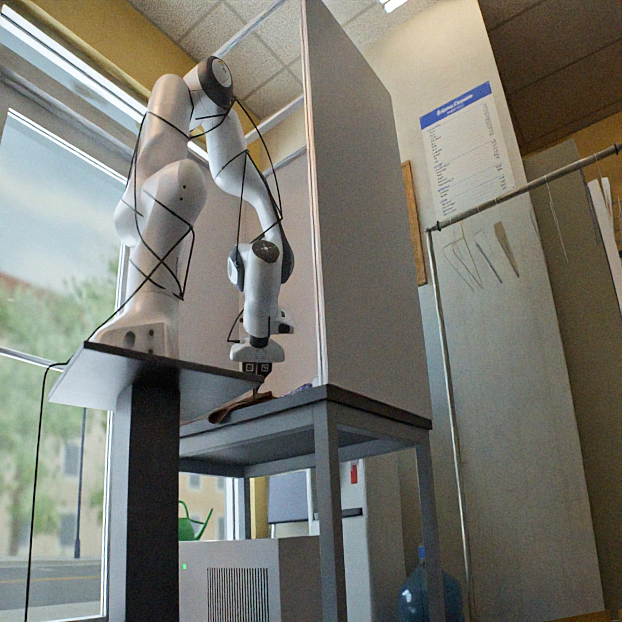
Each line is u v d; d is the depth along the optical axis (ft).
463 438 6.667
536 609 5.502
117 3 8.029
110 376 2.584
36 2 6.550
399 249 5.013
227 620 3.846
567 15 8.953
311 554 4.019
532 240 6.660
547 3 8.732
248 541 3.902
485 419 6.531
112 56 7.701
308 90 4.121
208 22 8.860
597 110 11.328
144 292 2.941
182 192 3.063
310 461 5.426
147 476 2.616
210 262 6.611
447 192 7.720
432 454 6.901
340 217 4.011
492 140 7.399
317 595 3.953
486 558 6.057
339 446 5.154
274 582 3.644
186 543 4.364
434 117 8.201
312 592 3.909
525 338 6.429
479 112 7.655
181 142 3.434
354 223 4.216
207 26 8.935
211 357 6.228
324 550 3.045
